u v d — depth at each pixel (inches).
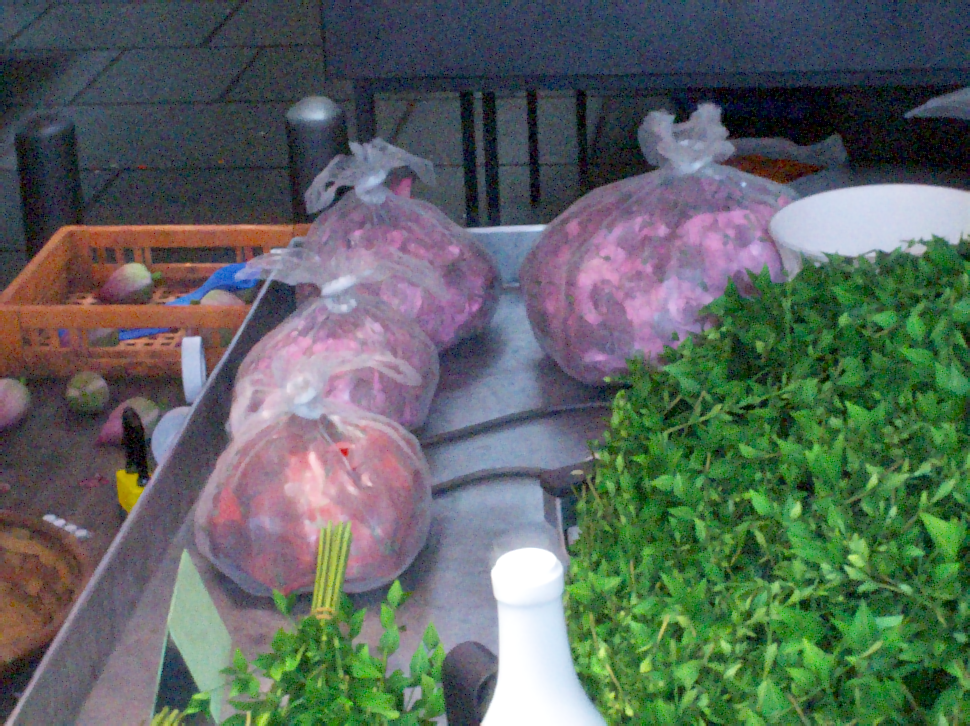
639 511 61.56
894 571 51.29
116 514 94.04
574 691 46.59
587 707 46.86
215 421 81.53
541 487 70.24
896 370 57.41
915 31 111.93
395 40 115.04
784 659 51.15
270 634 68.68
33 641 79.24
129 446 92.18
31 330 107.00
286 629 68.88
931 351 59.47
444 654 61.18
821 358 61.63
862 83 114.32
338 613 55.37
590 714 46.85
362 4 114.59
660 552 55.64
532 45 114.34
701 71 113.83
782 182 192.87
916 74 113.86
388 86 117.15
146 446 100.28
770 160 198.45
